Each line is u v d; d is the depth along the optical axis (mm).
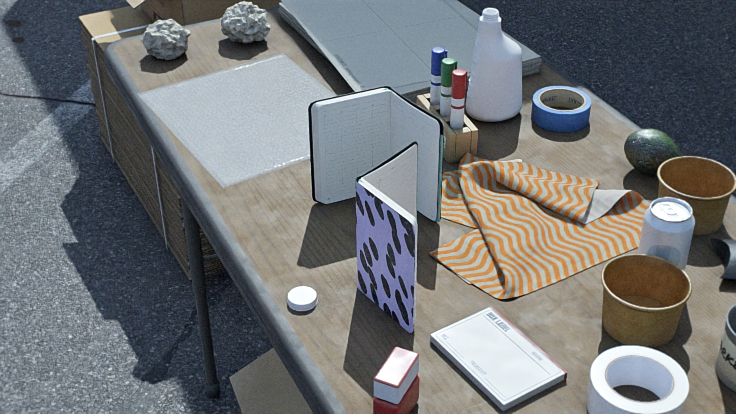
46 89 3470
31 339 2463
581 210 1567
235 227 1569
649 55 3635
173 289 2611
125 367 2384
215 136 1785
